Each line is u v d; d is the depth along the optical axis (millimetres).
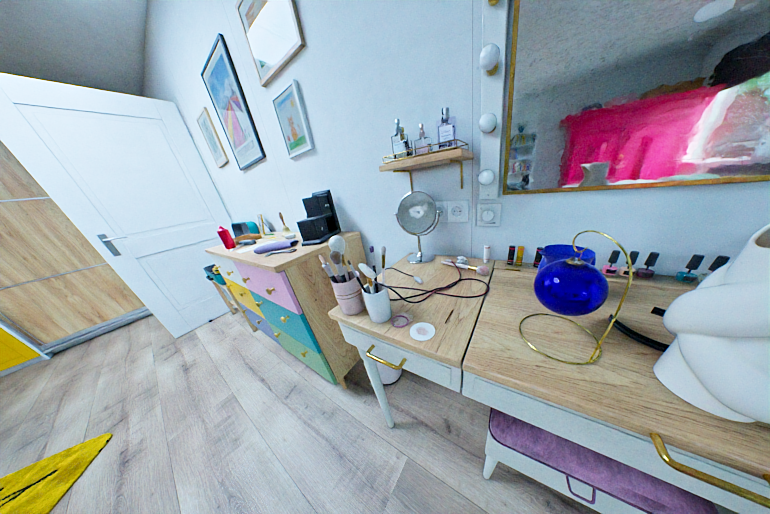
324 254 803
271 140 1043
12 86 944
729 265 180
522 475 636
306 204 867
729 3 259
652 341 273
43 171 1060
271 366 1271
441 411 885
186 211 1659
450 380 371
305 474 719
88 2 1030
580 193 474
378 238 943
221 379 1208
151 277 1526
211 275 1532
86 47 1285
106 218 1291
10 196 1436
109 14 1116
